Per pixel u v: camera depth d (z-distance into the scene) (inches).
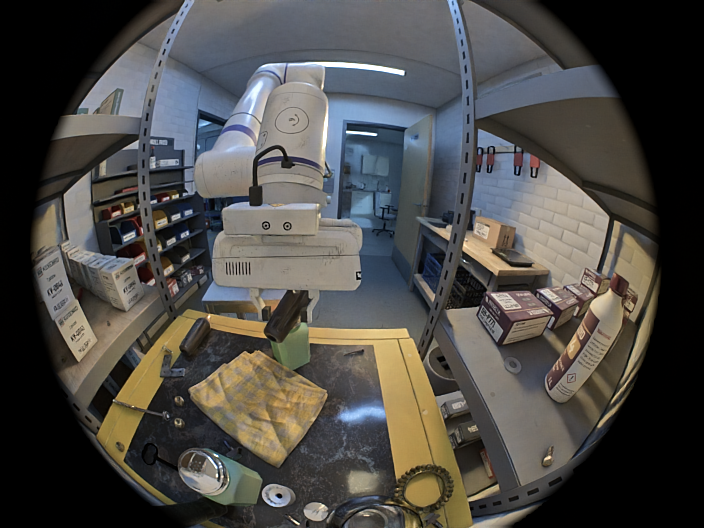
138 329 10.25
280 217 6.51
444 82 62.09
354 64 58.80
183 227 59.92
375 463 6.44
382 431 8.41
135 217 38.58
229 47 36.55
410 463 6.22
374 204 173.47
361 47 47.05
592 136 3.65
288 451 6.58
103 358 5.15
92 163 8.44
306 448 7.17
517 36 14.89
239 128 13.17
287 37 38.97
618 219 10.65
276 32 34.95
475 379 9.18
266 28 31.60
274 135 8.06
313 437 7.89
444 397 22.65
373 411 9.77
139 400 5.64
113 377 12.16
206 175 11.35
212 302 22.19
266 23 28.97
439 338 14.49
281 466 5.83
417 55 46.62
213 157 11.34
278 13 25.29
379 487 4.99
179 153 55.03
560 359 6.40
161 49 5.18
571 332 10.36
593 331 4.09
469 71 8.31
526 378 7.99
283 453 6.36
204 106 60.76
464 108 10.32
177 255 55.71
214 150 11.81
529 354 9.89
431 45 38.02
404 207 107.71
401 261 110.20
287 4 21.92
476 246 47.78
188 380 9.24
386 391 11.23
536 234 40.38
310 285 9.56
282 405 9.38
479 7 12.26
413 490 4.54
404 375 12.48
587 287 13.96
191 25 16.44
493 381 8.68
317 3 23.08
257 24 28.36
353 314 75.16
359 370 12.94
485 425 6.50
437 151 104.05
